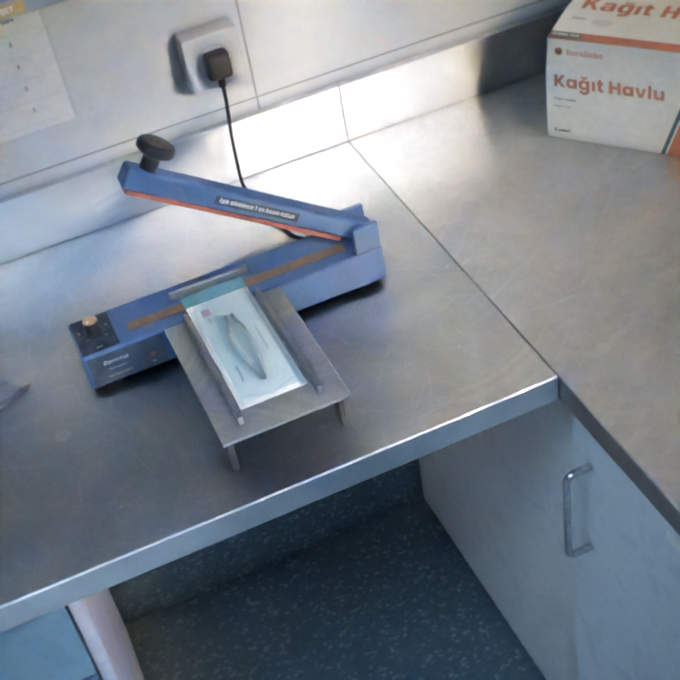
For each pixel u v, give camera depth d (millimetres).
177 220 1834
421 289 1624
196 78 1736
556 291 1580
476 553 2299
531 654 2198
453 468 2229
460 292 1607
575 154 1811
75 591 1347
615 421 1391
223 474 1419
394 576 2393
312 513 2424
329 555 2457
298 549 2471
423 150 1880
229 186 1496
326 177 1863
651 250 1615
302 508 2404
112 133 1779
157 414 1514
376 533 2482
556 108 1819
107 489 1428
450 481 2283
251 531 2384
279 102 1857
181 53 1718
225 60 1710
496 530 2114
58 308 1710
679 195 1697
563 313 1545
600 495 1537
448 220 1732
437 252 1680
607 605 1663
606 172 1765
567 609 1902
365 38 1854
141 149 1403
